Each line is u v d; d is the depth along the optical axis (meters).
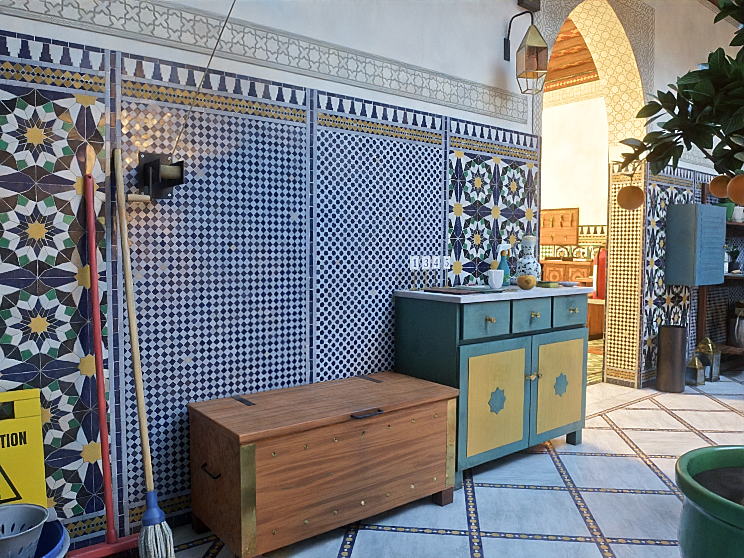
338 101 2.486
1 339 1.753
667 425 3.396
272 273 2.330
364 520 2.208
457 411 2.446
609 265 4.441
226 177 2.188
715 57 1.132
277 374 2.366
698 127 1.412
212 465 1.940
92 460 1.935
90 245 1.854
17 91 1.745
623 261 4.350
